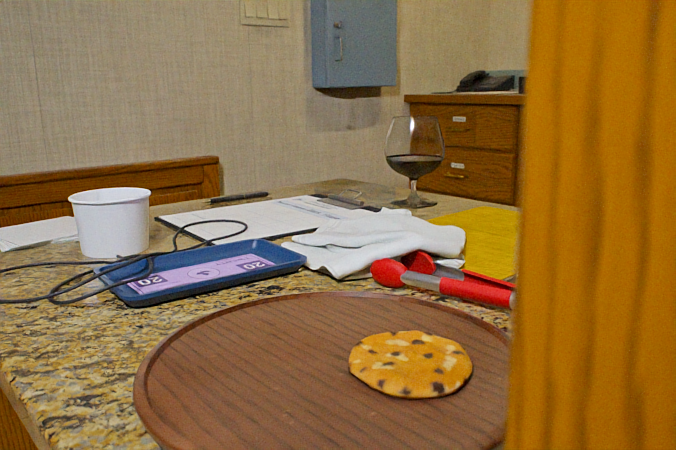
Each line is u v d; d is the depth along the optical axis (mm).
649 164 114
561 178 128
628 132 116
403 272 590
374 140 2493
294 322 487
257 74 2074
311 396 372
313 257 701
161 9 1817
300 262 650
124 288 608
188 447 316
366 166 2489
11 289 619
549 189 131
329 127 2324
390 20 2309
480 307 551
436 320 487
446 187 2484
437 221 887
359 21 2209
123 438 354
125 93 1789
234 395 374
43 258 730
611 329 125
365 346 413
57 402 396
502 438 322
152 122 1859
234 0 1969
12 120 1605
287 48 2136
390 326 476
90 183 1688
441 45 2663
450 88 2752
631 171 117
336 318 494
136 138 1834
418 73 2597
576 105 123
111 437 356
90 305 571
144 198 742
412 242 622
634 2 111
